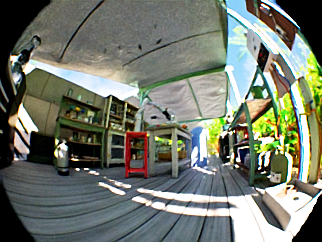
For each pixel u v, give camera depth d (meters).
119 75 2.771
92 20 0.730
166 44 1.738
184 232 0.322
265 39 0.381
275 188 0.327
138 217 0.459
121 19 0.926
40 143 1.018
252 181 0.672
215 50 1.914
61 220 0.199
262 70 0.628
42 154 1.022
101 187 0.864
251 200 0.439
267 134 0.747
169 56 2.204
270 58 0.435
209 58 2.307
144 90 4.043
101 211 0.445
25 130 0.702
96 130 1.855
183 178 1.414
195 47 1.862
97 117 2.275
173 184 1.151
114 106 2.764
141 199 0.723
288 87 0.378
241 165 1.189
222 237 0.225
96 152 2.230
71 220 0.246
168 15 0.980
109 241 0.216
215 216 0.410
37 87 0.889
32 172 0.468
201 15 0.941
